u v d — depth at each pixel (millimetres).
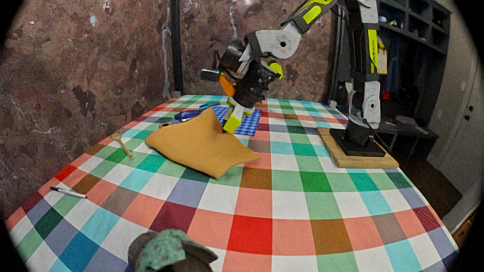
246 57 272
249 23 716
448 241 90
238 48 273
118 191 252
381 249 142
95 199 222
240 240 193
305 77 800
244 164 353
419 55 1358
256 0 652
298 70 790
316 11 227
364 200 235
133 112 579
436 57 1186
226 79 330
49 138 235
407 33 1139
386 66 1518
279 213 234
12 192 116
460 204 429
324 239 182
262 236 198
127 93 531
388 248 139
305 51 737
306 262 155
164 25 675
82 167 296
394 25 1247
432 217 148
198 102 800
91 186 248
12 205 108
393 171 296
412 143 1536
